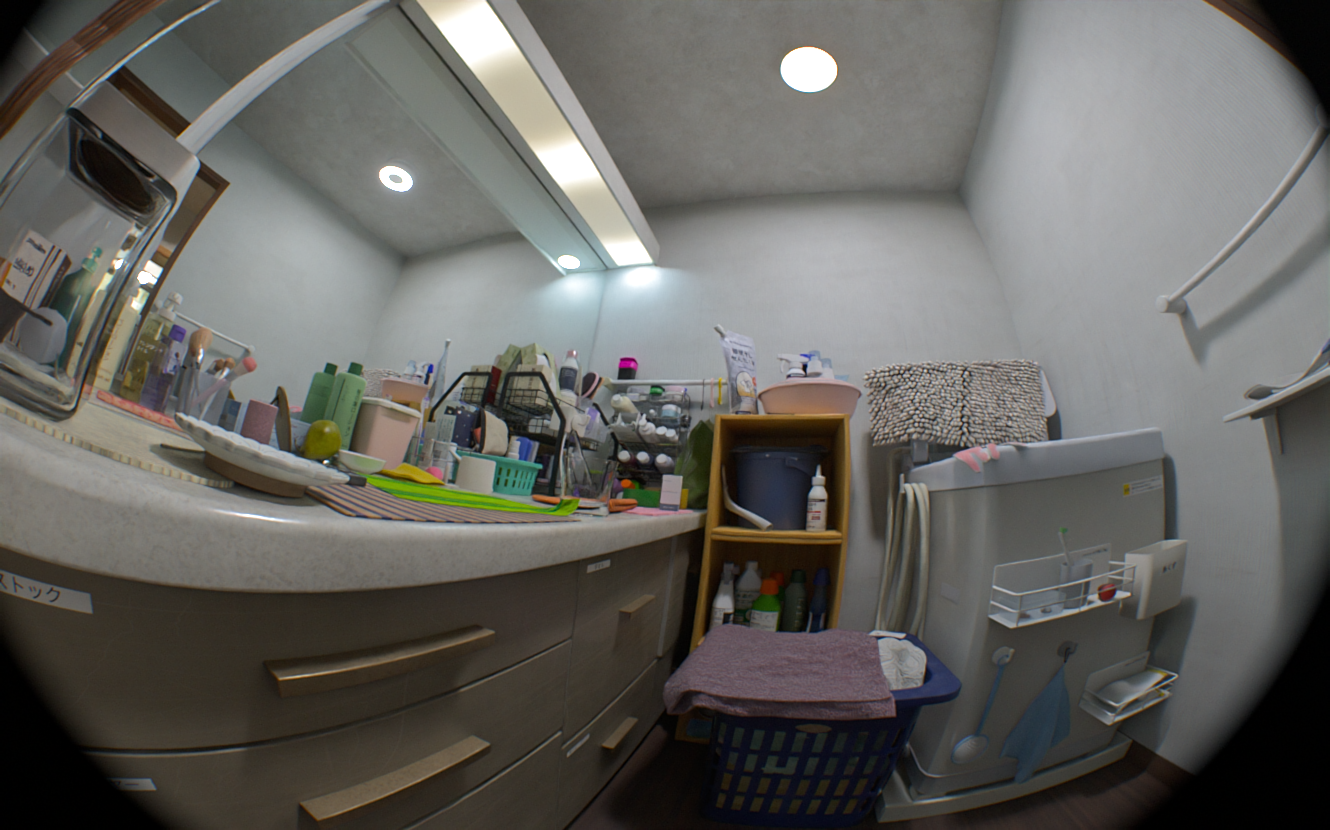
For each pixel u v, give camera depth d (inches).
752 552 45.19
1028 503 18.91
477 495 23.15
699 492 47.32
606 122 57.43
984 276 50.49
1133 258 19.25
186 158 3.84
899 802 9.86
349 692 5.35
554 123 41.72
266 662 3.82
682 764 21.06
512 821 7.08
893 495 43.16
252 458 5.29
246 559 3.99
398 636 7.62
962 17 26.53
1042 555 16.70
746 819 11.68
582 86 50.26
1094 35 11.55
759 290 62.29
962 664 15.83
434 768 5.65
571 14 37.53
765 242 66.04
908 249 56.94
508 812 7.31
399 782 4.33
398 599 8.10
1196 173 8.31
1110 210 21.06
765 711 15.45
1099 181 21.40
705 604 34.69
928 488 31.89
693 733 26.18
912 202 60.39
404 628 7.92
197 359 13.25
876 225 60.74
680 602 34.36
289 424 12.16
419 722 6.75
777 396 43.01
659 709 28.37
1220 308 9.04
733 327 60.87
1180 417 13.64
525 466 33.78
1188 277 12.34
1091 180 22.64
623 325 67.29
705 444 50.96
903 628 28.42
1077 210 26.65
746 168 64.73
